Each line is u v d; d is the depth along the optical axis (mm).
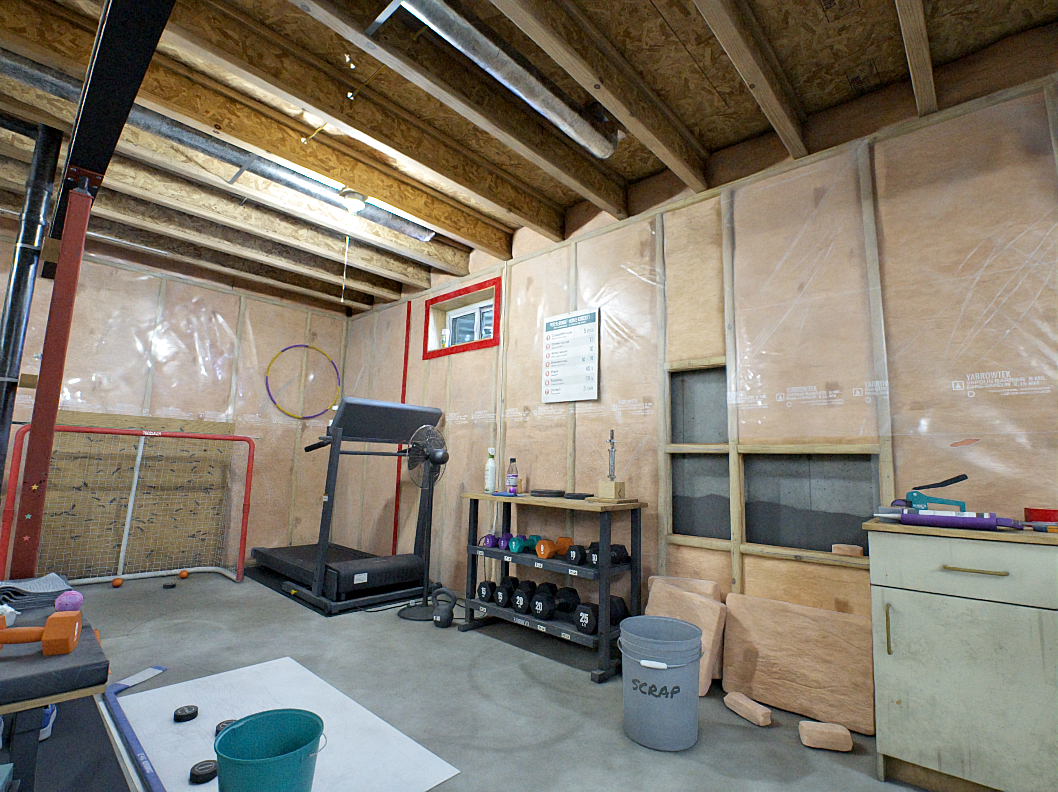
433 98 2332
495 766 1570
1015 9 1740
